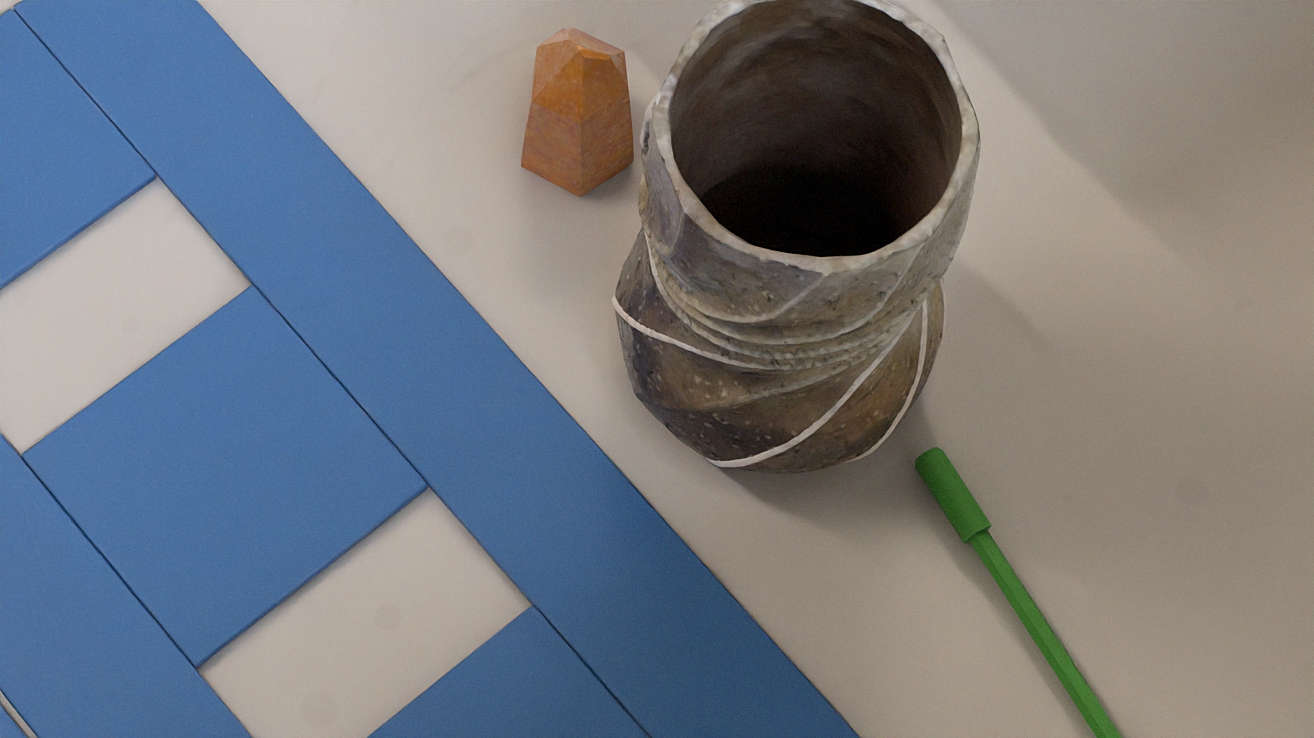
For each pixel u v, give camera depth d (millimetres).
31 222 1089
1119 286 1106
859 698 1039
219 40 1122
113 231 1095
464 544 1054
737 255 890
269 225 1093
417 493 1056
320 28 1132
